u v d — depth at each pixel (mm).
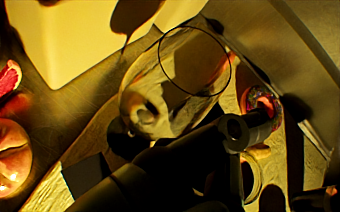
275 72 520
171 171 78
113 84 365
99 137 330
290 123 547
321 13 385
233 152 97
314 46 430
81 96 334
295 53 456
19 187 254
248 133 102
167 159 78
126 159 342
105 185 68
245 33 488
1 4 279
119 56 382
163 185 75
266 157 479
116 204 62
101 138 331
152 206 67
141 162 78
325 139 574
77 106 327
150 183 71
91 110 337
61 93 319
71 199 286
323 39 421
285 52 468
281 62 492
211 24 516
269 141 495
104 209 60
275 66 508
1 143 224
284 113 545
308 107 536
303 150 547
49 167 284
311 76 473
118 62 379
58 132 303
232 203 82
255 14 441
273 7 409
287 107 563
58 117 308
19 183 240
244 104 458
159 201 70
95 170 294
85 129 321
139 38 411
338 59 432
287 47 457
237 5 447
